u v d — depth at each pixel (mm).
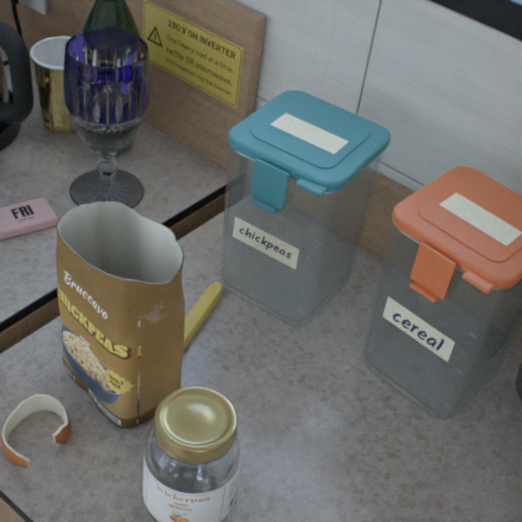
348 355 823
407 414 777
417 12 781
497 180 809
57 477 688
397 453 743
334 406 775
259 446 733
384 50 824
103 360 686
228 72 945
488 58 756
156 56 1010
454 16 758
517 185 797
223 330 830
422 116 831
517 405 799
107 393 708
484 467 742
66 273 673
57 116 1025
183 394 634
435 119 823
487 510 709
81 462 701
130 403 703
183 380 778
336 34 852
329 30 855
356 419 766
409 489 717
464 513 704
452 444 757
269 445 735
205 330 827
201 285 873
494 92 768
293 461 726
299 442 741
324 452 736
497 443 763
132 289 627
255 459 723
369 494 709
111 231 722
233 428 614
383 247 923
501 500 718
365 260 929
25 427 720
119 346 662
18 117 948
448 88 797
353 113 885
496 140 790
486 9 730
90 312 670
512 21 720
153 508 652
